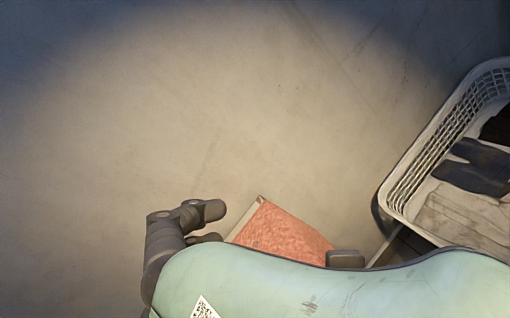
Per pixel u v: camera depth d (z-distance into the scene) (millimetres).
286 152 665
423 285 68
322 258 479
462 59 841
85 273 548
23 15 374
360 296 73
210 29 485
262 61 552
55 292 535
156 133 509
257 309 80
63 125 439
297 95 619
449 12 740
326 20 582
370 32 647
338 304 73
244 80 549
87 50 417
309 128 670
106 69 437
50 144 440
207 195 609
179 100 506
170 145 530
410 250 1064
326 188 779
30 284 508
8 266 481
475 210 746
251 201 672
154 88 480
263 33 531
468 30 803
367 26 636
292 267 90
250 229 606
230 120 568
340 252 100
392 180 806
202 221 204
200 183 590
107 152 483
